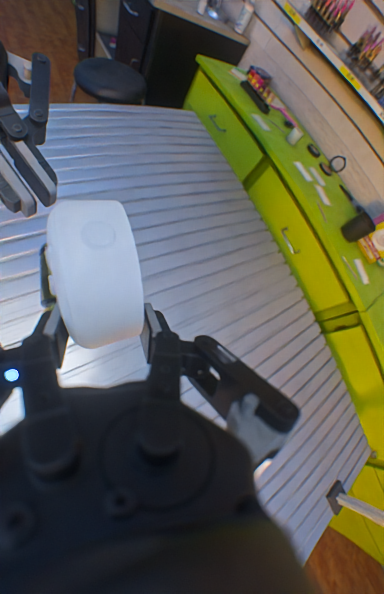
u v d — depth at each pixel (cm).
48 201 12.9
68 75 161.0
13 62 11.7
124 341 40.4
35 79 11.8
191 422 6.7
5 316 33.9
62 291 9.8
